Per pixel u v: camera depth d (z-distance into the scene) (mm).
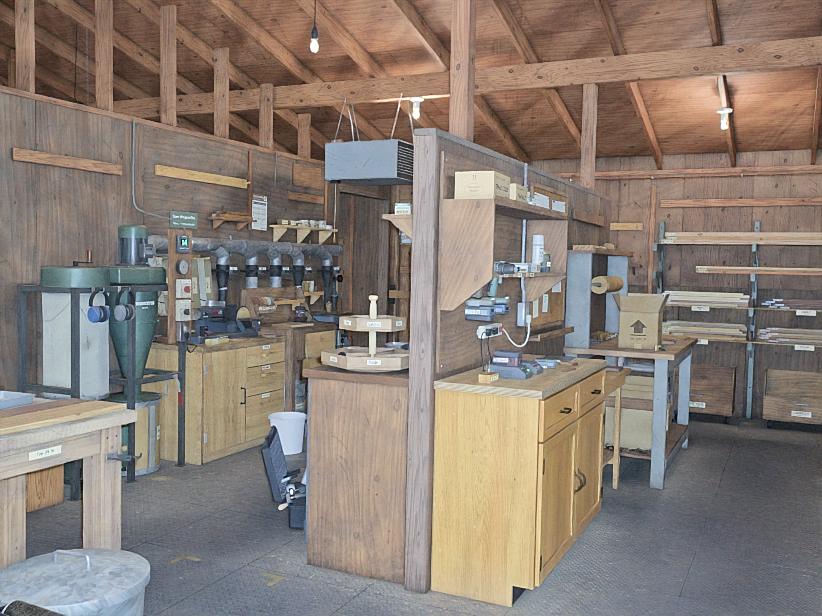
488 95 7012
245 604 3263
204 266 6179
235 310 6024
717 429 7021
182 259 5244
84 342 4702
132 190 5568
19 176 4763
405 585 3440
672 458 5411
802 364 7379
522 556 3259
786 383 7355
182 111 7471
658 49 5904
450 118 3644
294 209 7380
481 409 3309
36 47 7236
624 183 7999
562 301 5189
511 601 3290
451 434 3372
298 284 7280
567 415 3580
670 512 4610
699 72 5515
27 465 2444
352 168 6483
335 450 3611
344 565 3615
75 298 4539
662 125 7171
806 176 7303
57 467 4526
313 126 8243
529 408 3220
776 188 7412
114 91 8008
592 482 4112
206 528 4168
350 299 9400
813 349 6909
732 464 5777
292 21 6175
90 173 5237
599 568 3732
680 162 7763
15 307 4776
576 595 3421
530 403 3217
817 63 5207
